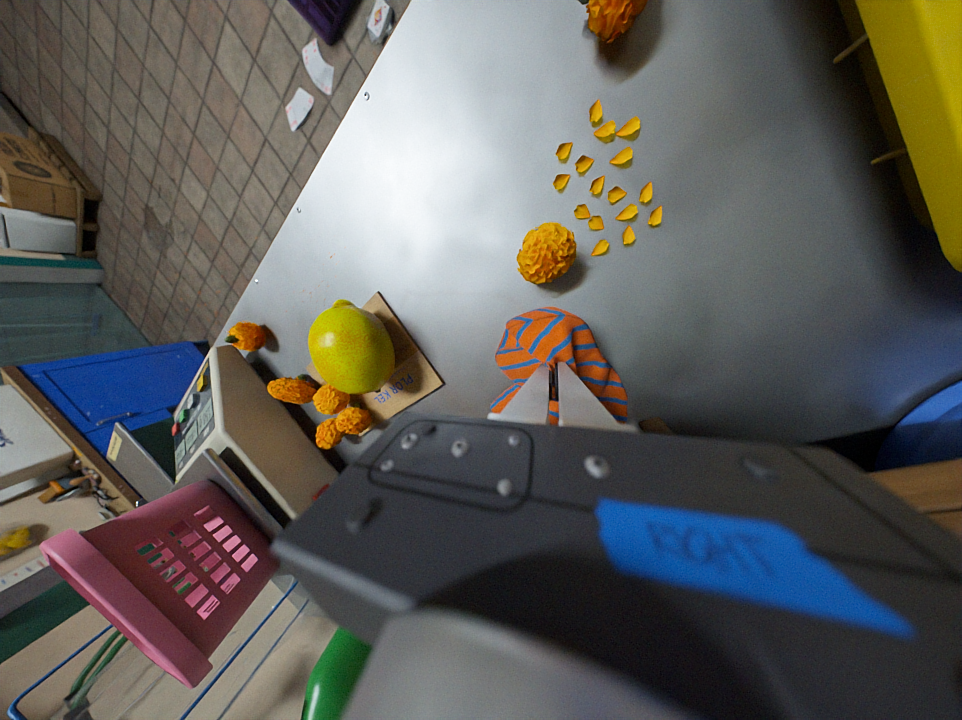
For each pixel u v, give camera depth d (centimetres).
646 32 12.7
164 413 143.5
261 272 27.5
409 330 23.8
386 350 20.8
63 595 40.7
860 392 14.9
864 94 11.3
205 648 20.3
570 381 12.9
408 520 5.3
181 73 110.5
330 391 26.1
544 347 15.4
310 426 35.0
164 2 101.6
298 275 25.9
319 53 88.6
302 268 25.4
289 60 93.8
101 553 18.4
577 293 18.0
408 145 18.2
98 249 183.7
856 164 12.0
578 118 14.7
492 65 15.1
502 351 18.7
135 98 123.7
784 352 15.4
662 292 16.3
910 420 14.1
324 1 77.0
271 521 26.0
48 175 145.1
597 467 5.7
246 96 104.4
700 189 14.0
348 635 26.9
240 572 23.8
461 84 15.9
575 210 16.0
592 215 16.1
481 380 23.2
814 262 13.6
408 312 23.2
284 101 99.9
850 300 13.7
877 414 15.0
